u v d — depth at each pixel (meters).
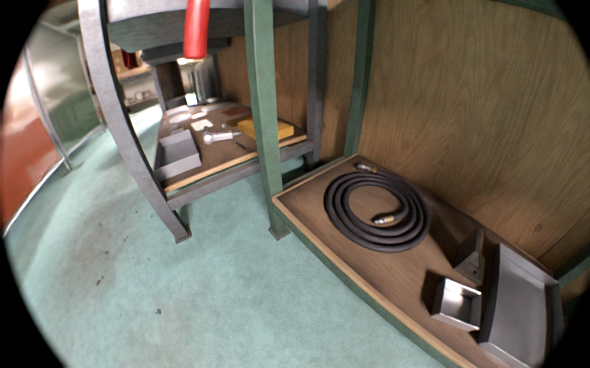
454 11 0.222
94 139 1.603
